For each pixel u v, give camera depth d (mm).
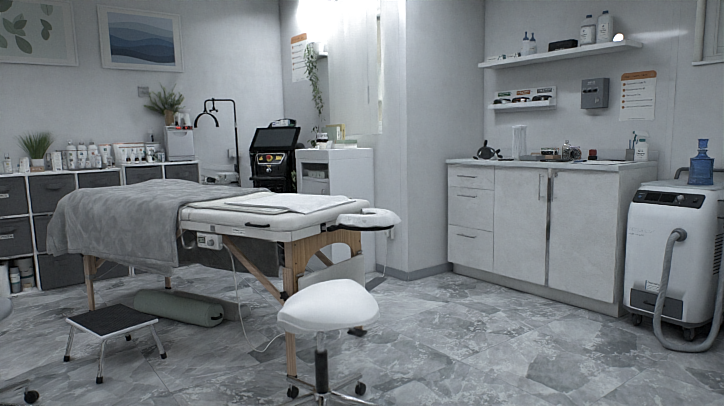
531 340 2614
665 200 2545
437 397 2072
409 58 3504
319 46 4205
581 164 2894
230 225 2274
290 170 4187
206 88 4507
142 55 4145
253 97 4788
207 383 2236
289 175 4172
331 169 3666
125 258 2675
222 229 2308
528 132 3725
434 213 3810
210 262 3469
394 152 3688
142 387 2214
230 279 3868
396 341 2641
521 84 3731
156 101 4260
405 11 3440
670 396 2038
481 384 2170
